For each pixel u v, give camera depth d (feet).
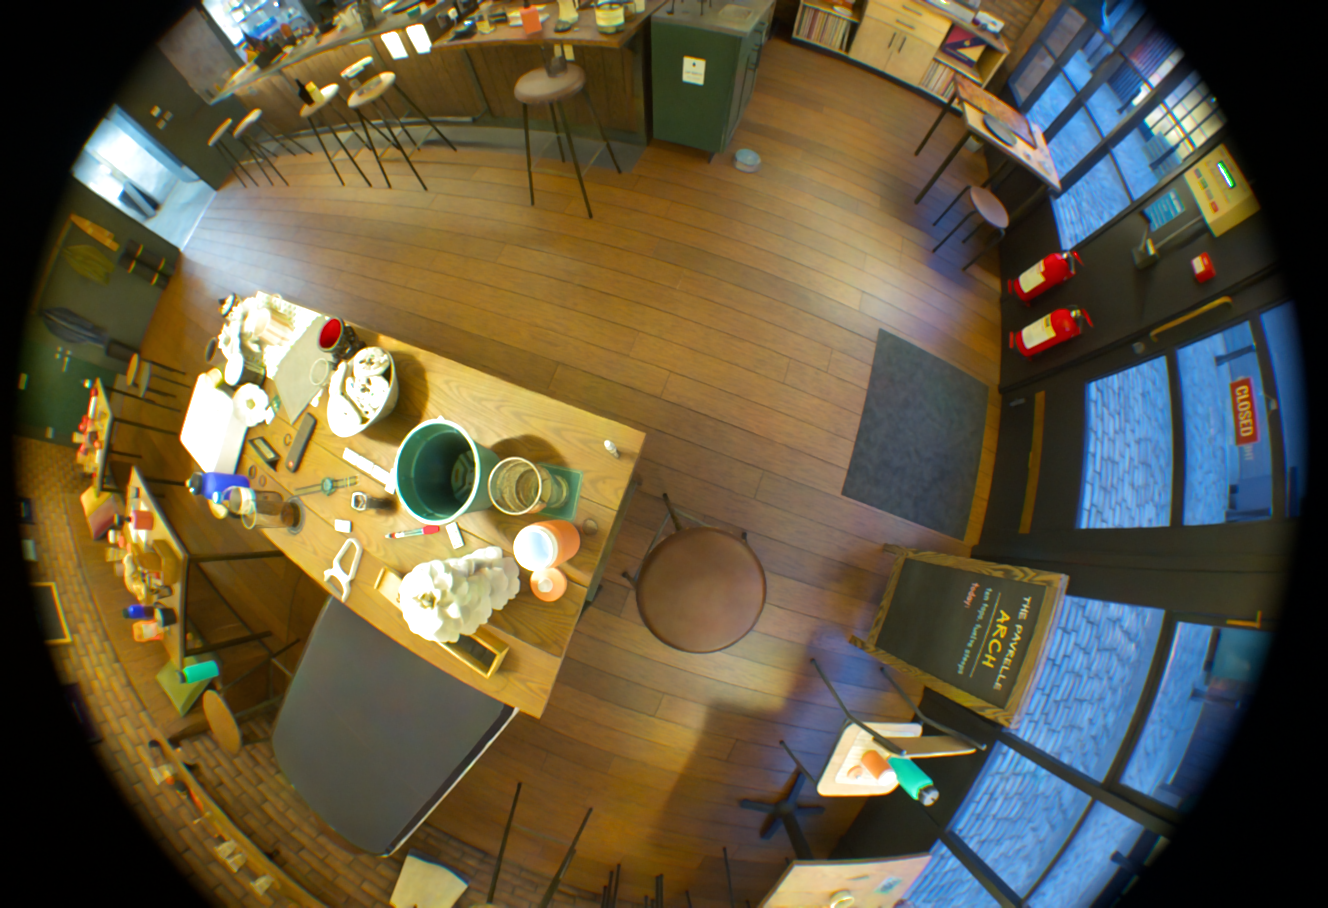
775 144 6.706
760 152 6.653
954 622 3.615
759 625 5.234
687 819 4.638
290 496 2.292
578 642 5.201
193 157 5.545
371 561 2.225
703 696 5.055
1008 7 3.657
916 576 4.534
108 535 3.498
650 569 3.003
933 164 6.780
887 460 5.600
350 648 2.469
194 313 6.389
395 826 2.131
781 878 2.456
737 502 5.533
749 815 4.634
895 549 5.116
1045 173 3.978
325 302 6.189
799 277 6.132
